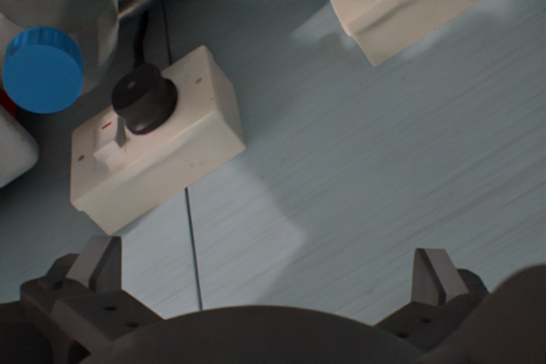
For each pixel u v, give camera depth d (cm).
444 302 21.8
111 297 18.9
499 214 48.2
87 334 17.7
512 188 48.9
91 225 69.0
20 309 20.8
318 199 56.8
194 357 11.3
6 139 71.6
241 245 58.0
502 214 48.1
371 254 51.3
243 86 70.0
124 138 66.6
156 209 65.7
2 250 73.6
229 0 80.4
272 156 62.3
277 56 70.2
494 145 51.6
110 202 65.3
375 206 53.6
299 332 11.9
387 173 54.9
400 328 17.9
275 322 12.2
